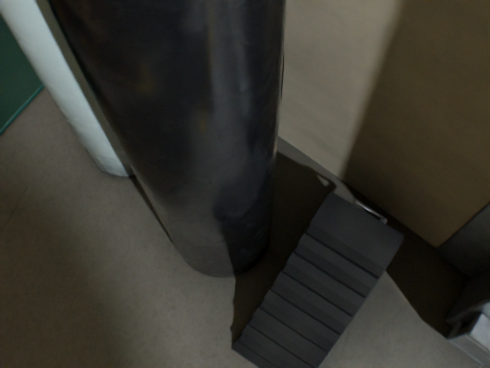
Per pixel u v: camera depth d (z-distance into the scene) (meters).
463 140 0.373
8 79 0.682
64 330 0.504
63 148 0.624
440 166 0.423
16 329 0.502
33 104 0.664
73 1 0.157
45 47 0.361
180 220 0.362
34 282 0.532
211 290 0.527
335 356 0.487
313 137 0.561
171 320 0.510
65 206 0.581
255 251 0.485
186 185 0.294
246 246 0.445
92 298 0.523
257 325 0.482
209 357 0.490
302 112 0.535
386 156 0.479
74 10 0.163
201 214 0.341
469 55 0.303
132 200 0.583
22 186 0.597
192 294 0.525
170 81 0.196
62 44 0.360
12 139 0.635
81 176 0.602
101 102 0.236
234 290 0.526
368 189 0.559
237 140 0.260
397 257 0.539
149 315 0.513
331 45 0.408
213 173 0.283
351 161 0.539
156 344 0.497
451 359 0.476
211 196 0.312
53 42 0.355
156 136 0.239
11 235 0.562
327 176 0.594
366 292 0.446
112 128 0.267
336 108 0.480
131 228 0.565
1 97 0.665
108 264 0.543
